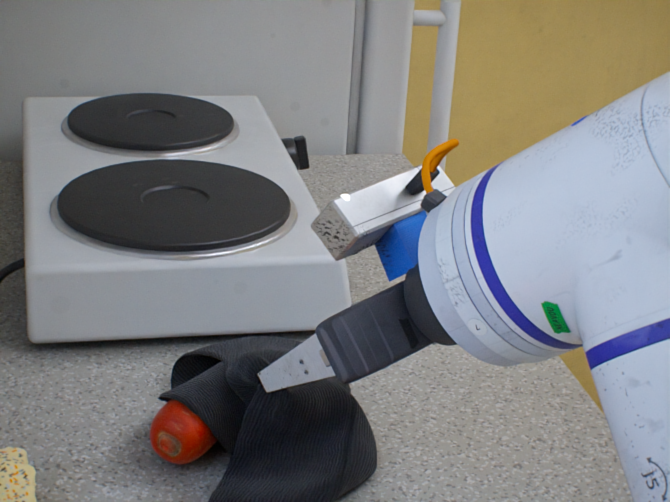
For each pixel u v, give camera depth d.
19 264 1.035
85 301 0.954
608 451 0.890
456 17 1.432
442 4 1.429
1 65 1.315
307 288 0.988
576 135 0.609
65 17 1.309
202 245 0.968
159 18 1.329
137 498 0.810
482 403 0.939
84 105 1.241
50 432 0.872
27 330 0.960
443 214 0.667
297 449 0.849
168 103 1.262
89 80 1.339
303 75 1.385
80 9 1.309
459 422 0.913
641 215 0.570
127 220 0.997
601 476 0.862
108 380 0.938
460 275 0.647
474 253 0.639
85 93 1.344
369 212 0.705
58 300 0.949
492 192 0.640
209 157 1.162
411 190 0.727
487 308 0.642
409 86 2.191
